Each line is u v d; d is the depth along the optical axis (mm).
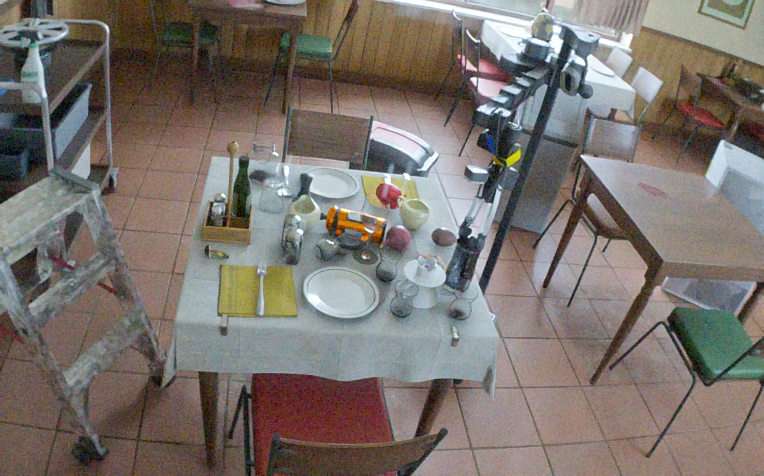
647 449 2194
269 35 4540
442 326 1482
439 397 1673
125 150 3306
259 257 1564
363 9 4526
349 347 1420
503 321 2718
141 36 4363
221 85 4355
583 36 1717
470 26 4726
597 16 4743
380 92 4846
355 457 1102
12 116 2326
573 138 3073
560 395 2378
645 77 4266
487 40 4538
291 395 1560
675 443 2240
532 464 2055
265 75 4686
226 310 1369
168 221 2830
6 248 1359
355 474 1192
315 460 1101
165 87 4149
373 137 2908
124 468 1700
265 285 1473
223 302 1389
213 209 1546
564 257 3290
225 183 1832
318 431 1479
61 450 1682
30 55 1778
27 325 1415
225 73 4572
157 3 4232
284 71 4726
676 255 2042
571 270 3193
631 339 2780
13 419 1714
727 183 2758
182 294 1384
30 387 1844
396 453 1127
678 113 5488
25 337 1458
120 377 1998
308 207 1721
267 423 1465
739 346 2128
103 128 3473
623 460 2130
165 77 4303
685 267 2035
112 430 1806
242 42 4539
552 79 1873
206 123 3784
